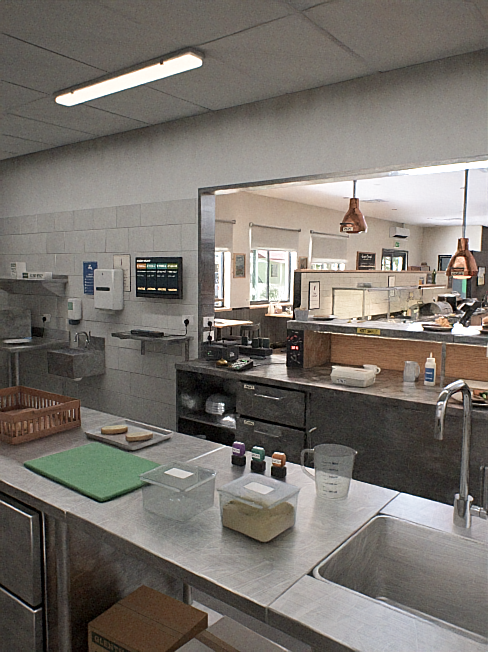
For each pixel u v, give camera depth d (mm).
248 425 3432
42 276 4923
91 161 4643
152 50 2731
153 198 4207
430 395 2870
